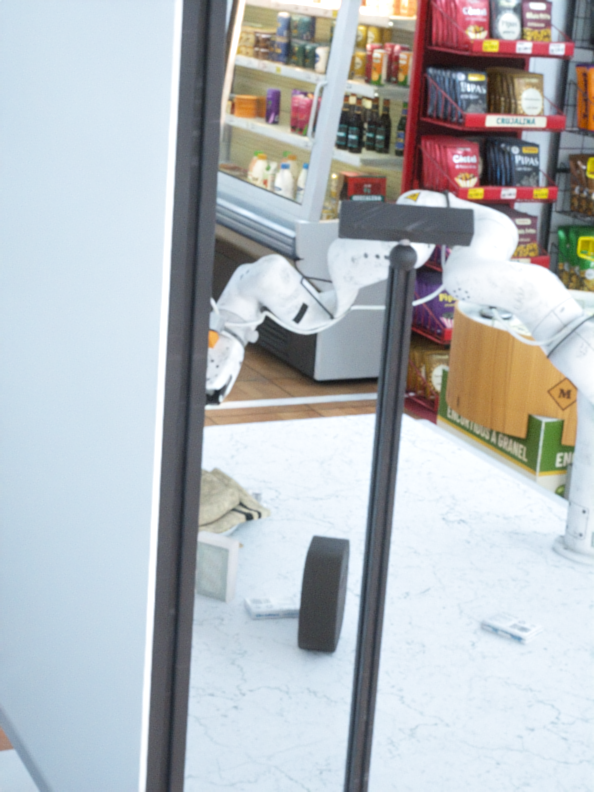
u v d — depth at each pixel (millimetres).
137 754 1440
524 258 5666
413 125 5687
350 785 1594
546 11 5577
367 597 1536
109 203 1418
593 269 6190
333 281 2445
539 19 5561
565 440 3569
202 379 1352
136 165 1349
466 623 2197
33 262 1644
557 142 6227
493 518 2619
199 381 1351
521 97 5604
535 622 2217
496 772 1799
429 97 5608
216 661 2026
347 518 2570
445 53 5669
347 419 3113
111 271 1424
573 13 6092
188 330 1343
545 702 1979
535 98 5626
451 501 2686
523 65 5821
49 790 1767
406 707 1939
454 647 2118
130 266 1378
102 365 1463
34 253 1639
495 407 3631
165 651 1412
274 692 1953
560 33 6150
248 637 2103
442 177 5604
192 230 1319
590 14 6069
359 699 1564
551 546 2511
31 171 1631
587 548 2456
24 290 1680
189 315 1339
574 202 6256
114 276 1418
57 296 1576
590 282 6193
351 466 2830
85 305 1497
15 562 1778
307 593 2016
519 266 2303
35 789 2864
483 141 5795
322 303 2556
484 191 5515
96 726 1545
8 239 1724
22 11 1625
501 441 3709
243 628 2129
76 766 1614
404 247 1442
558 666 2083
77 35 1471
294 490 2684
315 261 6322
